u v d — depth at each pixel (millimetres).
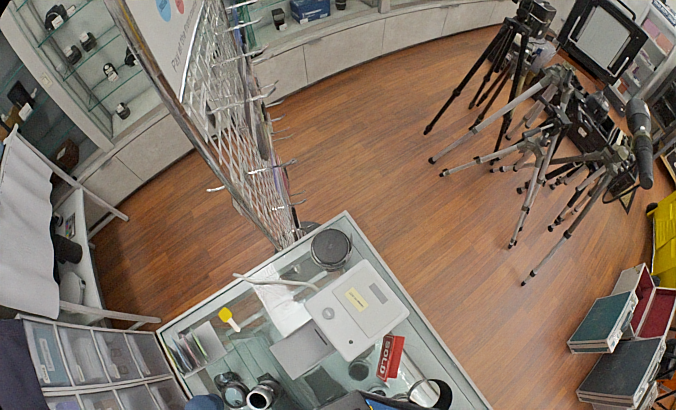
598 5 360
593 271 1346
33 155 619
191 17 236
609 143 1407
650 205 1421
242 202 365
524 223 1483
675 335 955
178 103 189
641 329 913
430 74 1951
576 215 1504
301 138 1693
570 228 1029
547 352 1176
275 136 1701
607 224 1476
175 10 187
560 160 1076
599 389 863
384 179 1584
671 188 1645
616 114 1994
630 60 397
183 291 1326
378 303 368
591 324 1097
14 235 418
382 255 1419
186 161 1641
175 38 191
